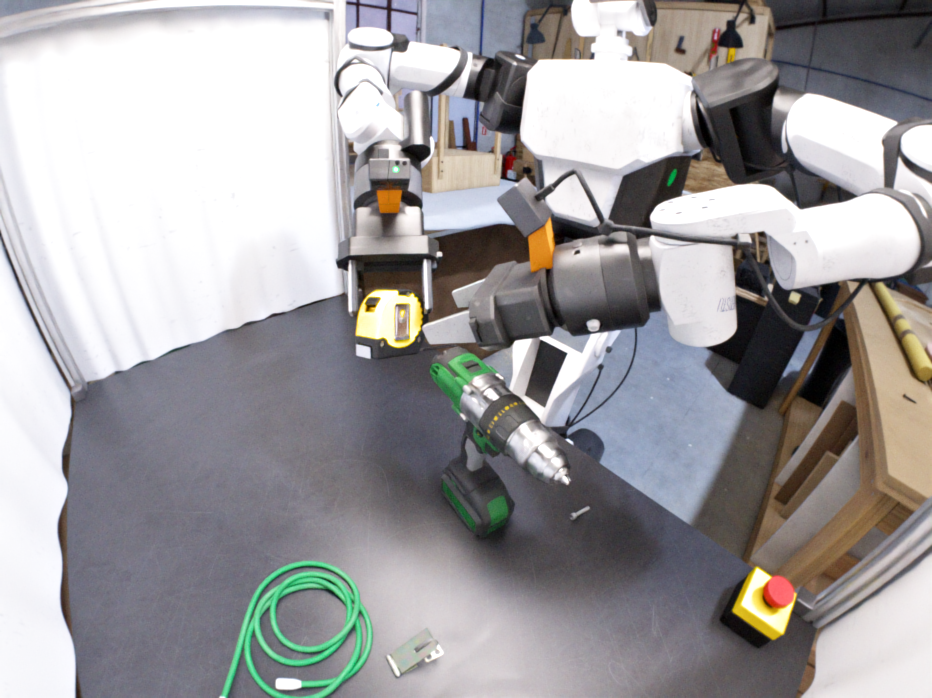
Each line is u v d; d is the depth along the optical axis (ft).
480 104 11.925
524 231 1.042
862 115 0.785
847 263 0.708
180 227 2.364
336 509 1.690
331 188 3.054
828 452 3.292
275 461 1.897
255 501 1.674
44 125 1.426
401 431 2.149
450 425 2.208
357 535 1.585
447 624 1.276
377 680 1.079
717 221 0.791
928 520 0.704
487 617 1.304
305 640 1.170
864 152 0.780
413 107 1.431
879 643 0.707
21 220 1.568
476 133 12.314
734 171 1.432
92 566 1.211
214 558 1.392
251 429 2.075
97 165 1.775
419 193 1.475
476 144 12.530
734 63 1.208
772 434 5.589
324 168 2.923
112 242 2.053
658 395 6.487
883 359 2.245
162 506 1.560
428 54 1.900
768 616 1.052
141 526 1.444
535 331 1.122
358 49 1.748
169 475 1.724
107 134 1.745
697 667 1.068
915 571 0.723
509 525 1.667
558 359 2.491
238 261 2.828
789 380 6.979
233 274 2.847
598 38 1.505
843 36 11.379
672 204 0.925
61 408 1.866
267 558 1.437
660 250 0.901
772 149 1.281
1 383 1.232
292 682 1.011
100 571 1.205
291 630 1.194
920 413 1.653
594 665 1.128
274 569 1.399
